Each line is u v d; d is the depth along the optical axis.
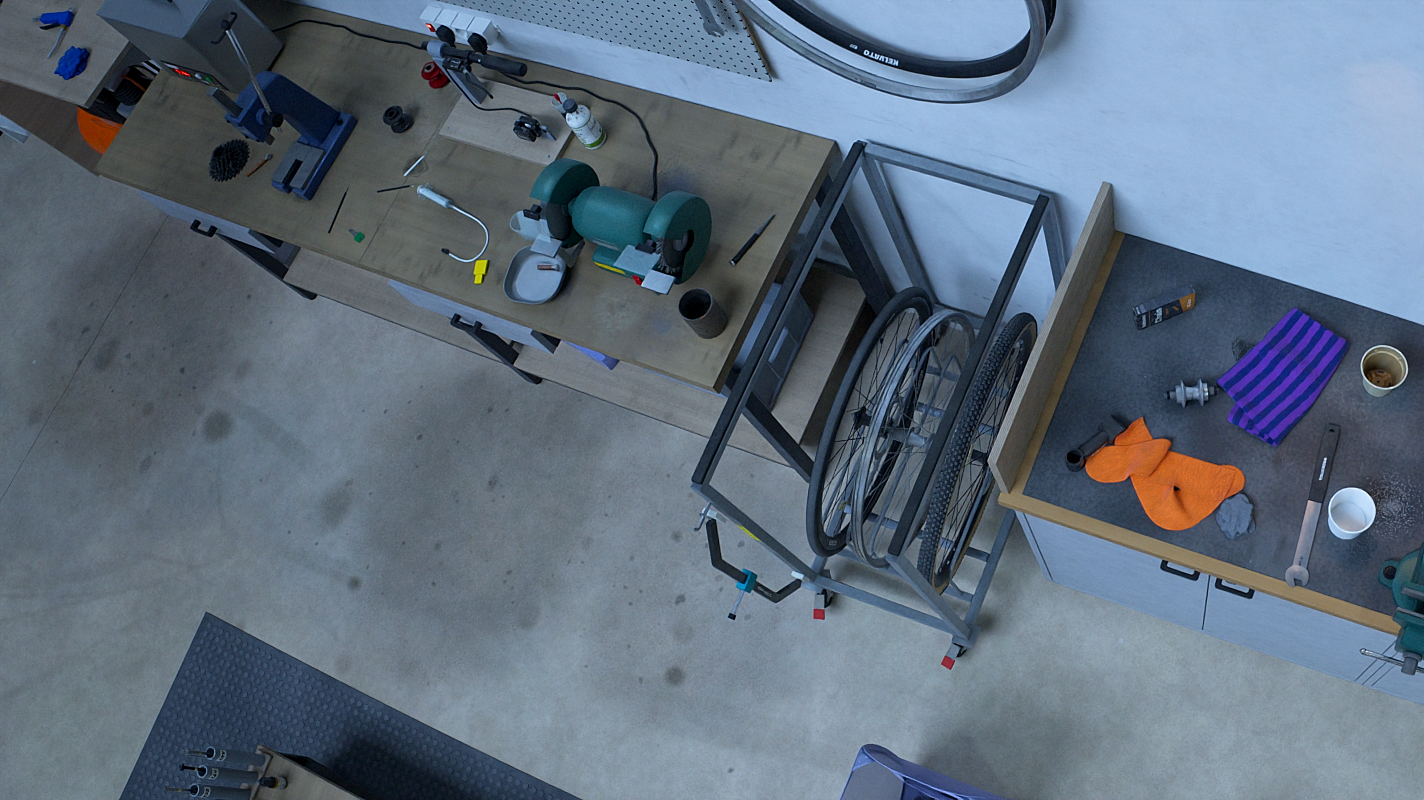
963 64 2.110
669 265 2.405
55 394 3.414
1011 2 1.963
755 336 3.254
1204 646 3.167
